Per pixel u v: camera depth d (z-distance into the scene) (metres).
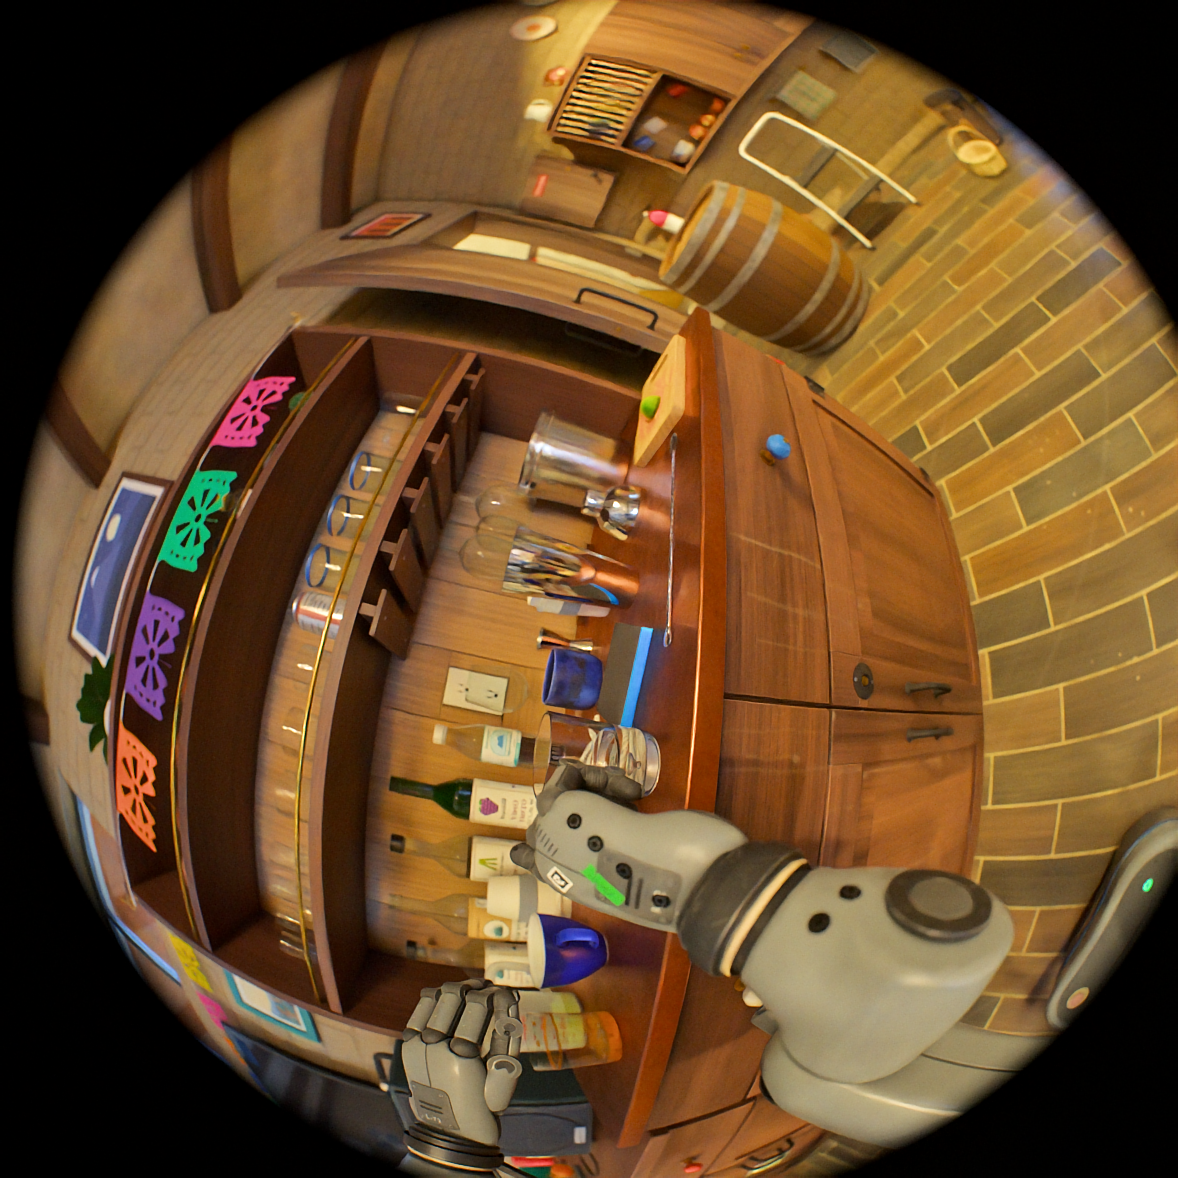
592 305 0.770
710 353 0.471
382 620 0.451
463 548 0.738
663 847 0.133
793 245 0.939
